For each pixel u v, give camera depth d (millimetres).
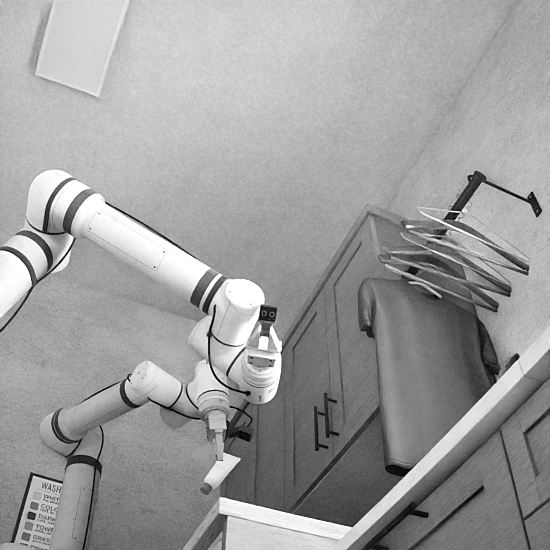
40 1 2663
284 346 2846
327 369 2314
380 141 3076
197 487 3042
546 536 802
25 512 2593
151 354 3504
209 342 1657
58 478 2783
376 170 3175
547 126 2162
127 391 2115
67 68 2809
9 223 3397
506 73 2540
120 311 3629
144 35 2765
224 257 3522
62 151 3127
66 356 3264
